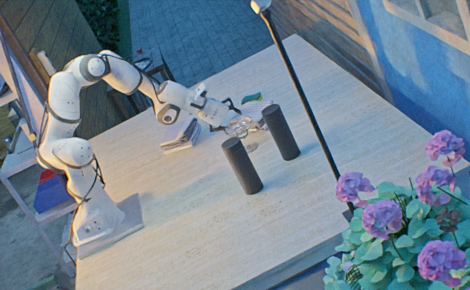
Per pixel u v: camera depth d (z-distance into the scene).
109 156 3.234
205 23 8.253
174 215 2.443
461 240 1.305
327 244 1.932
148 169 2.899
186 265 2.127
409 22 2.227
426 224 1.328
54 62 4.160
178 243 2.263
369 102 2.530
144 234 2.420
